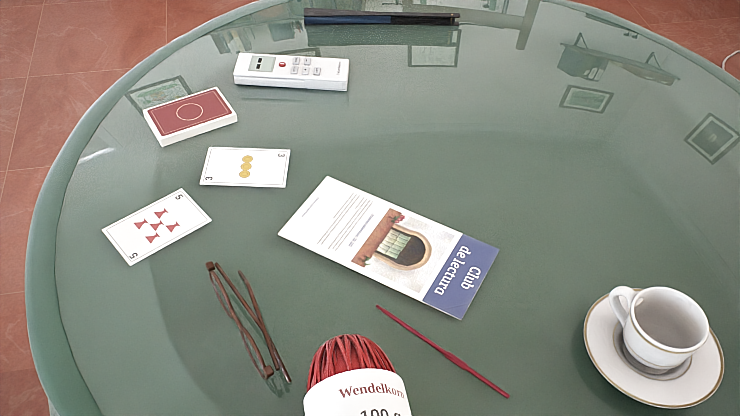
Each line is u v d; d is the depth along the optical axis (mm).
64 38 2182
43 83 2027
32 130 1888
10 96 1982
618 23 1024
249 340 592
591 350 623
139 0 2346
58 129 1895
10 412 1342
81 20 2253
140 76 899
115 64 2101
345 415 507
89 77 2054
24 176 1770
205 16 2295
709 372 613
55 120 1919
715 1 2475
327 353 554
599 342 630
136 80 893
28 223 1665
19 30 2203
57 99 1980
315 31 990
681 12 2417
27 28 2212
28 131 1885
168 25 2251
